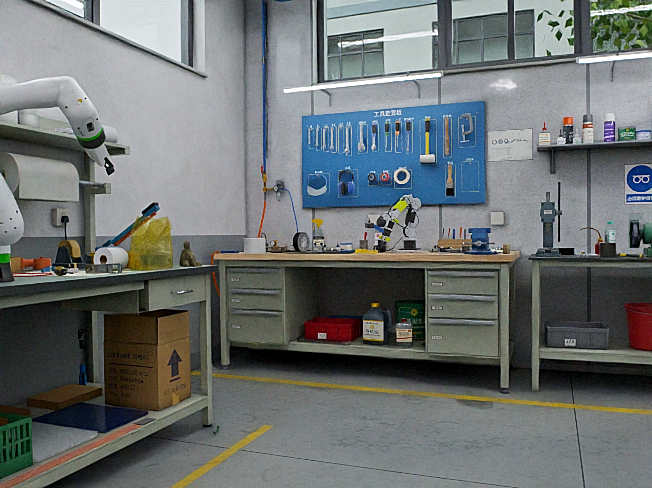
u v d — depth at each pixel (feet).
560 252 12.325
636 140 11.897
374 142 14.346
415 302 13.371
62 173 8.916
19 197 8.167
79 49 10.253
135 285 7.815
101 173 10.790
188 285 8.931
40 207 9.476
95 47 10.621
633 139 12.044
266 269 13.082
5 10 8.809
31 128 8.115
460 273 11.541
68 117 6.691
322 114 14.973
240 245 15.653
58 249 9.205
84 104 6.664
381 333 12.707
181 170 13.152
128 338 8.777
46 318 9.585
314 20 15.263
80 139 6.973
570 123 12.684
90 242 10.270
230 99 15.161
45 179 8.600
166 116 12.629
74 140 9.060
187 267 9.001
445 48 14.234
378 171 14.468
